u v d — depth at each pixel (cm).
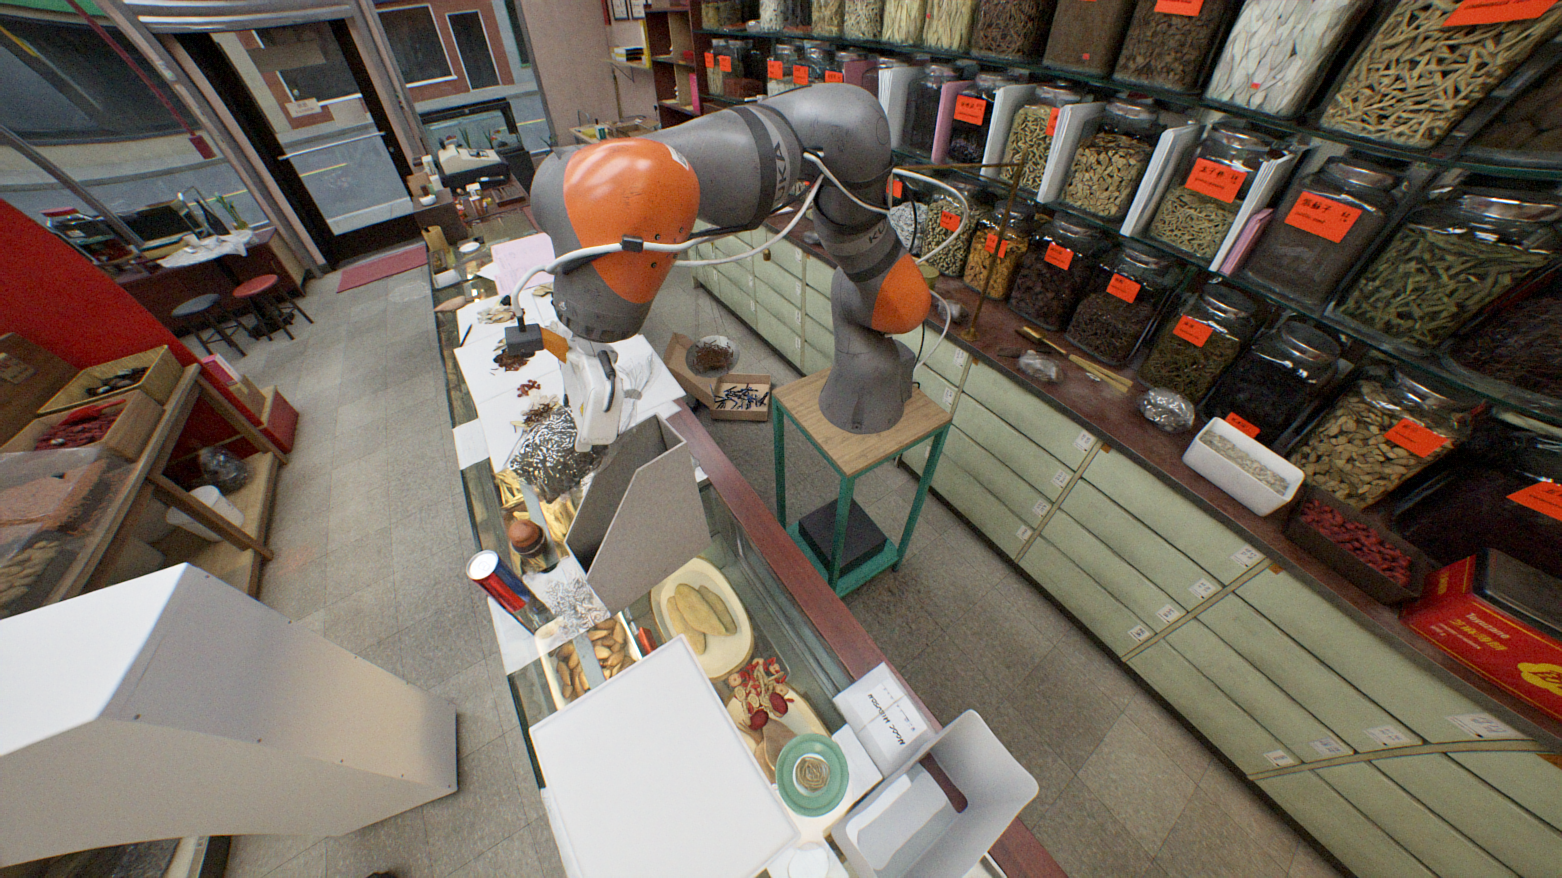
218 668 73.0
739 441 242.5
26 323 149.1
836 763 66.2
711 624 99.5
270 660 84.3
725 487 105.0
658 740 68.7
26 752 54.4
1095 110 121.3
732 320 324.7
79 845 71.4
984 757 53.2
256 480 205.9
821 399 127.0
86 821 68.2
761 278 258.9
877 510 211.7
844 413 119.9
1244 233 98.4
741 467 230.0
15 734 54.4
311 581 181.1
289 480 220.8
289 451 234.9
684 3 259.2
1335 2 71.2
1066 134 120.0
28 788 58.5
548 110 442.7
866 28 161.9
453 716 143.1
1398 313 80.6
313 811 101.0
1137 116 109.6
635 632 119.5
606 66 443.6
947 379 173.7
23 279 143.7
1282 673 104.4
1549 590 69.9
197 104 286.6
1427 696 79.9
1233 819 123.4
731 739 69.1
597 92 453.7
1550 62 68.9
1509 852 79.7
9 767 54.9
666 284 362.9
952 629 172.3
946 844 54.6
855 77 179.0
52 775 58.8
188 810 78.7
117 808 69.4
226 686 73.3
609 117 475.1
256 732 75.7
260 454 218.6
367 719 105.4
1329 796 103.1
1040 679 158.1
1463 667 75.6
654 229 41.0
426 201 190.6
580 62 428.2
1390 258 78.9
